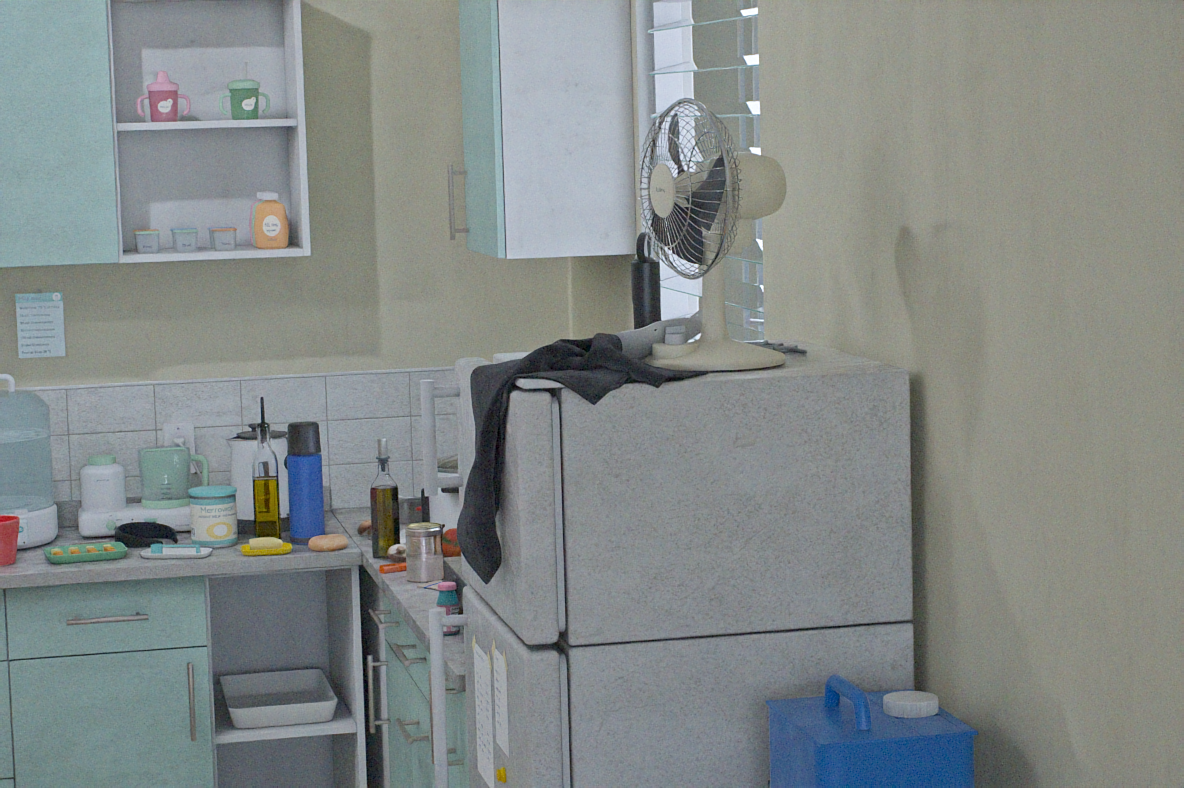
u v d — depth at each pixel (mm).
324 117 5852
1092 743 3092
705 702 3596
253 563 5318
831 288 4024
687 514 3561
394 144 5894
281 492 5642
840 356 3829
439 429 5986
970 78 3379
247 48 5790
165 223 5790
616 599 3551
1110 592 3015
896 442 3619
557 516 3532
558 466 3525
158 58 5748
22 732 5287
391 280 5926
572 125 5271
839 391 3592
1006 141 3264
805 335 4175
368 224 5900
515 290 5994
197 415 5856
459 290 5964
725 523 3575
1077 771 3142
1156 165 2830
